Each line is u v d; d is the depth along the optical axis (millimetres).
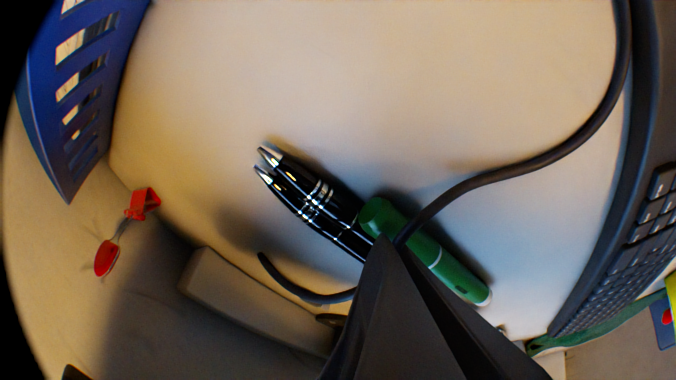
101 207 121
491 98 68
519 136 76
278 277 117
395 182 101
